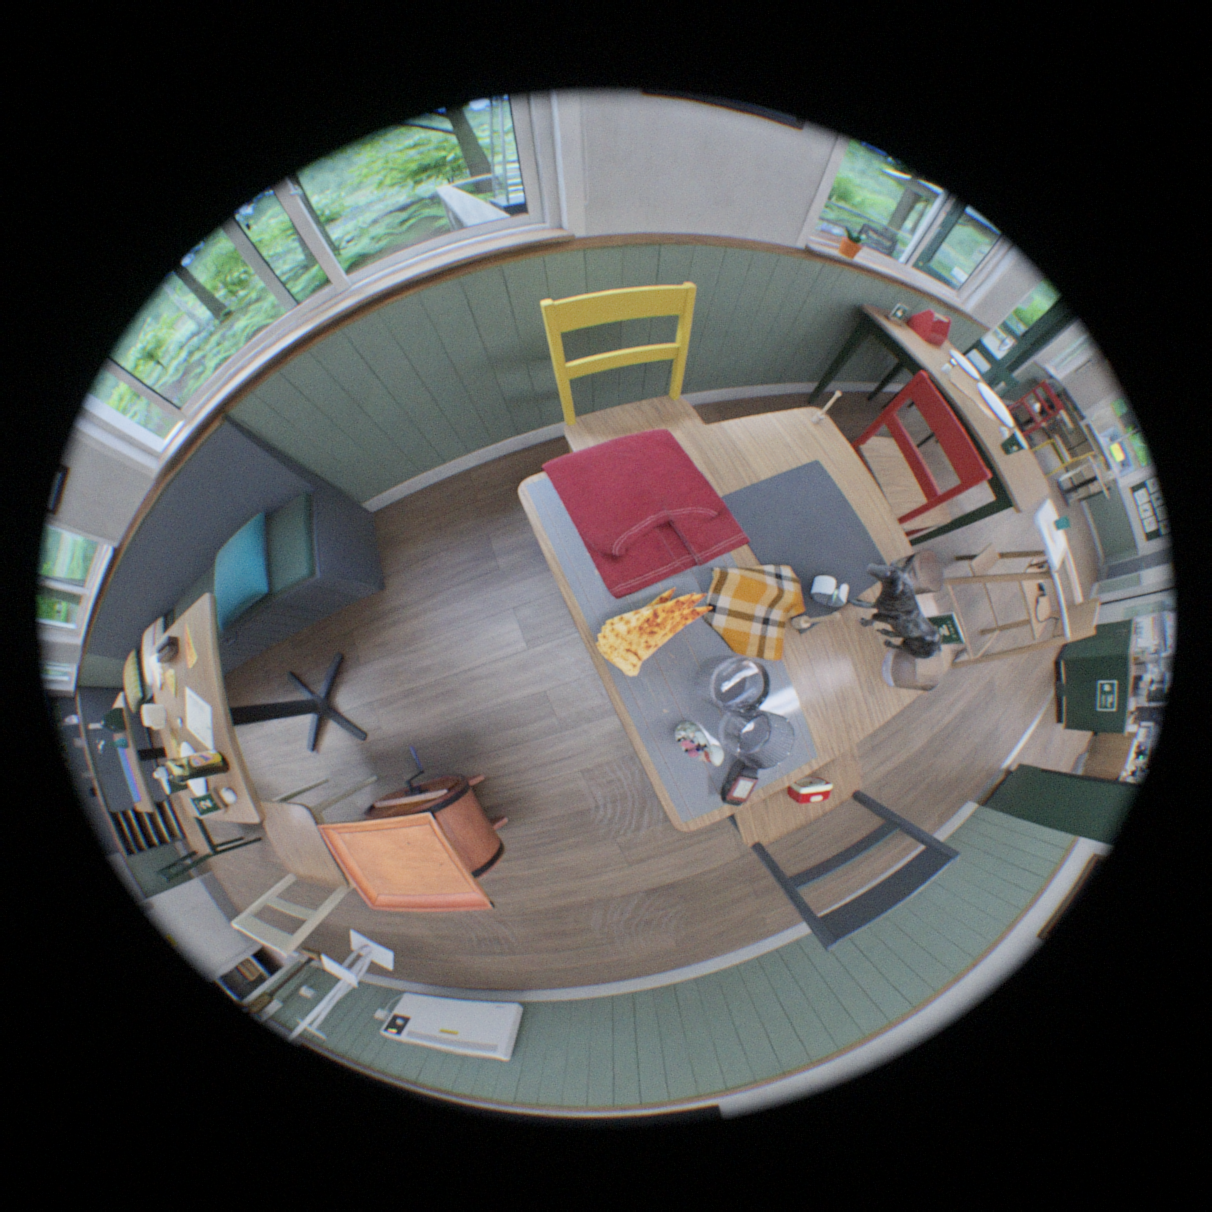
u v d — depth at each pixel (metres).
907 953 0.435
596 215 0.386
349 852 0.651
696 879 1.083
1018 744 1.098
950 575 1.284
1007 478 0.570
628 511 0.520
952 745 1.139
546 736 1.190
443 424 1.032
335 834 0.656
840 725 0.473
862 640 0.495
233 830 1.025
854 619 0.500
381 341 0.576
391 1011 0.550
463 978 0.931
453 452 1.214
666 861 1.102
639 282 0.653
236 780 0.440
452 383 0.860
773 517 0.523
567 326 0.560
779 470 0.542
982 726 1.145
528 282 0.572
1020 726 1.121
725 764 0.465
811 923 0.366
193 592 0.815
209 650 0.490
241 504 0.736
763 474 0.540
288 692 1.202
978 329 0.645
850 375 1.301
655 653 0.492
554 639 1.245
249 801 0.433
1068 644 1.089
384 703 1.204
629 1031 0.565
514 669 1.228
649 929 1.033
